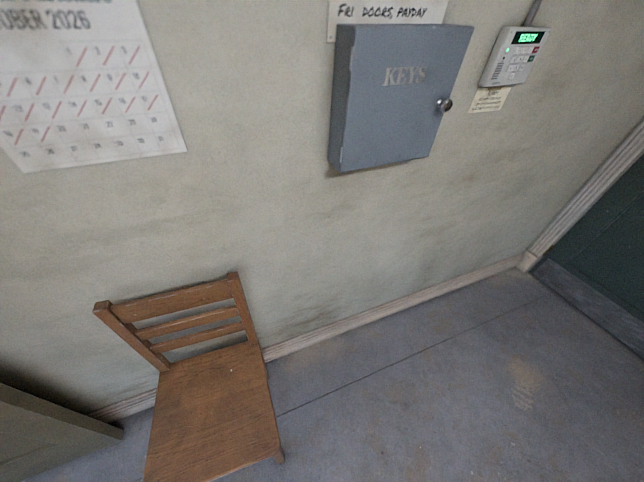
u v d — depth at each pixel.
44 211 0.543
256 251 0.859
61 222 0.570
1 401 0.697
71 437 0.967
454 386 1.356
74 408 1.067
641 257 1.388
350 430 1.207
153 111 0.496
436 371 1.411
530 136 1.006
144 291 0.791
